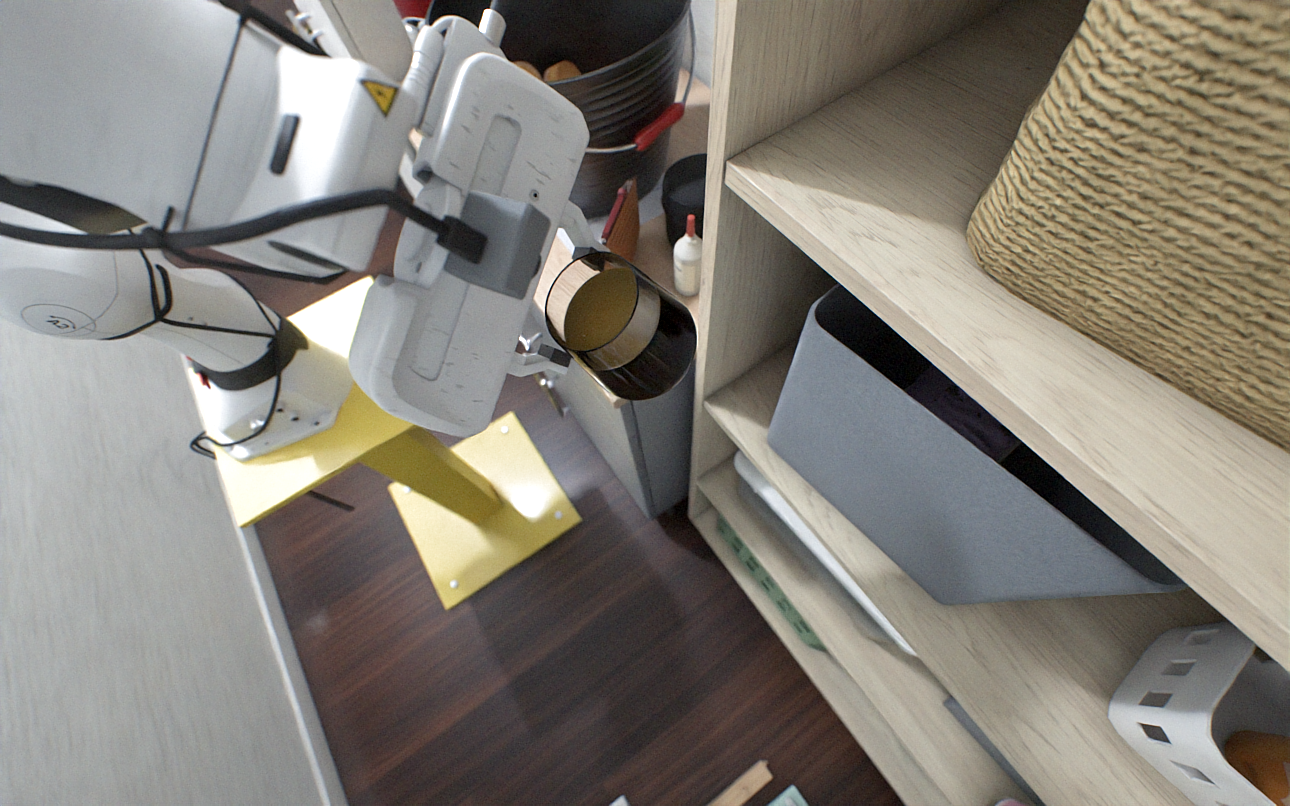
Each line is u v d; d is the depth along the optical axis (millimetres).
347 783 1200
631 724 1211
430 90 232
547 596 1350
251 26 174
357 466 1553
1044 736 486
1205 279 202
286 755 1125
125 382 1384
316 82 158
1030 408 244
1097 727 486
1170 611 524
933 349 271
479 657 1298
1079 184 211
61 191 185
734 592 1322
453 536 1424
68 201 189
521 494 1463
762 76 295
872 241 295
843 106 347
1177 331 223
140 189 165
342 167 152
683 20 556
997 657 517
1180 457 229
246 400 679
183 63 154
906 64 361
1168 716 424
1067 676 506
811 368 427
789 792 1104
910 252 289
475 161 239
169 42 152
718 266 430
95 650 897
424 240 238
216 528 1360
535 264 200
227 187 170
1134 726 457
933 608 541
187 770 915
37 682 791
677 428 868
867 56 336
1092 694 498
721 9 260
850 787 1130
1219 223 186
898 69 359
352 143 152
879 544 557
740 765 1162
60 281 417
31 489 968
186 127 157
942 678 516
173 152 159
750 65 284
